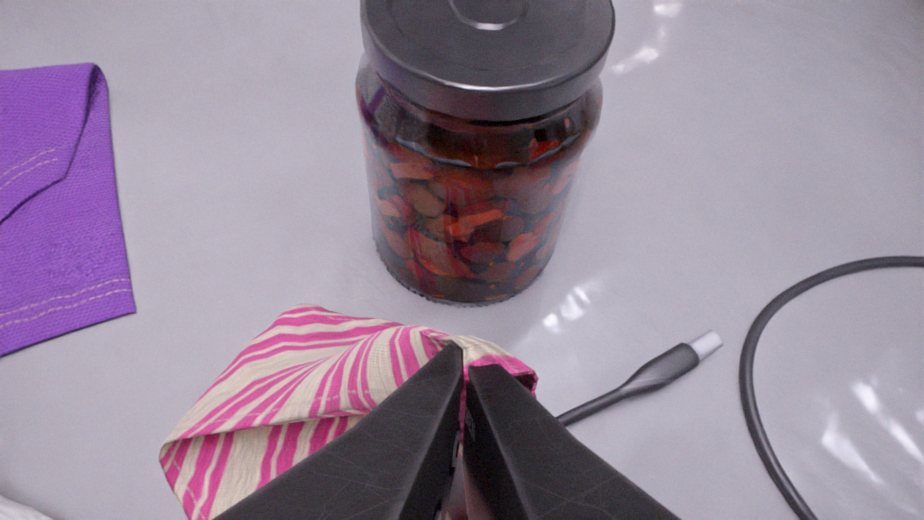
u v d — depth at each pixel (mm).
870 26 338
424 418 75
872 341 234
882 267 252
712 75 309
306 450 197
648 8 336
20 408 203
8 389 206
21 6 310
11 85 261
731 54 318
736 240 256
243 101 283
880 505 202
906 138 293
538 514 56
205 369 212
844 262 253
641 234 253
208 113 278
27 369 210
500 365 94
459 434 93
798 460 208
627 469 203
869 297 244
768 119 295
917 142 292
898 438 214
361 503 56
